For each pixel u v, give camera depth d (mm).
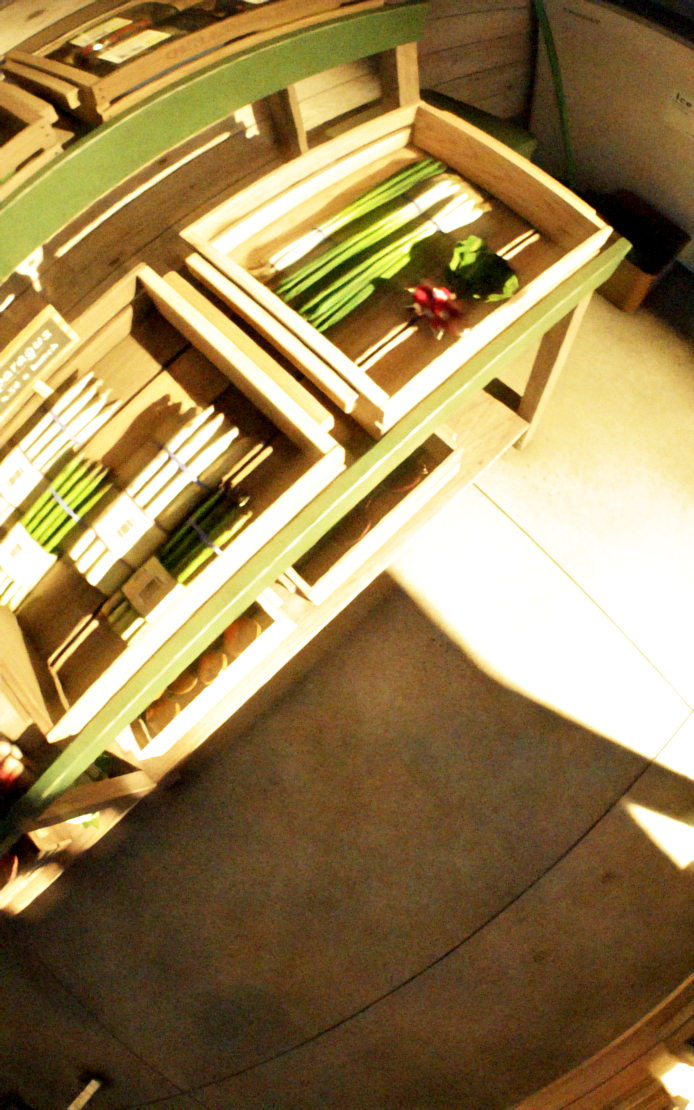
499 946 1002
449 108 828
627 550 1159
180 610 460
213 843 1108
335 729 1141
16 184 325
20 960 1056
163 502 499
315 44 380
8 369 413
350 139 510
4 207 326
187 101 367
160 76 336
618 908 989
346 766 1123
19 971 1047
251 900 1074
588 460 1208
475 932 1019
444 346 560
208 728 1025
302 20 343
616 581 1147
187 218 900
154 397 549
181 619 492
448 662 1148
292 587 951
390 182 556
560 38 804
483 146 511
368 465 518
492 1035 940
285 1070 952
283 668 1176
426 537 1206
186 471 499
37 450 506
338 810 1104
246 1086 940
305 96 793
